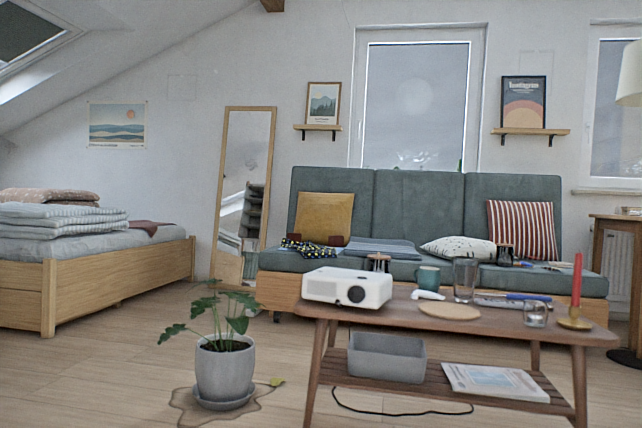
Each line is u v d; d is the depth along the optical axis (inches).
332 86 127.38
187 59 136.63
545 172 117.48
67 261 83.67
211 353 55.90
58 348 75.22
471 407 60.92
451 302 55.38
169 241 123.06
